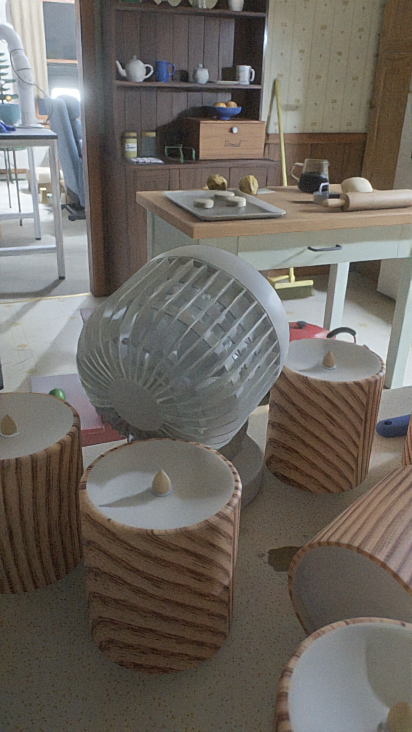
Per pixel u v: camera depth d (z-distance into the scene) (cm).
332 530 37.2
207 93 344.7
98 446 60.8
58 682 37.3
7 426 42.5
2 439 42.5
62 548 43.9
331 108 381.1
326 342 58.3
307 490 55.1
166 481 37.3
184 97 340.7
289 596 44.0
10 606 42.4
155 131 342.3
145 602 35.3
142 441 41.4
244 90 352.1
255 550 48.2
